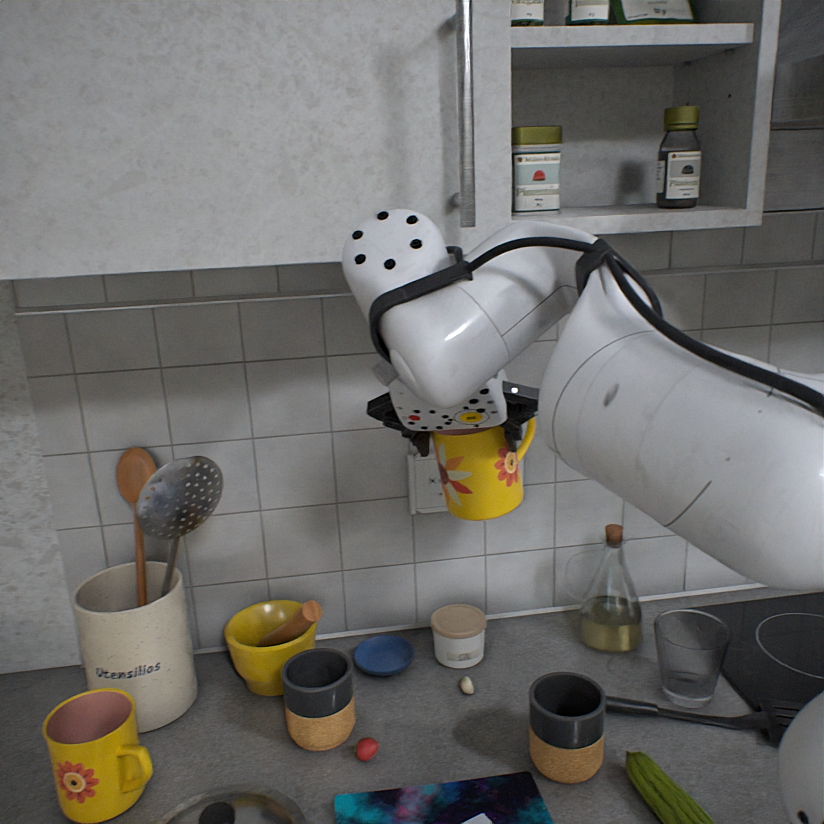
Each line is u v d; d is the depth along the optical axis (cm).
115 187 59.0
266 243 61.8
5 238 58.9
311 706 85.4
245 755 87.7
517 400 70.9
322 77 59.0
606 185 96.0
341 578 107.1
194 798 80.8
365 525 105.4
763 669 97.9
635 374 35.1
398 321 50.6
